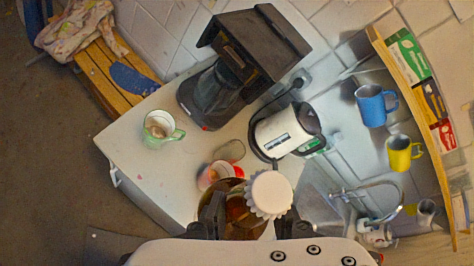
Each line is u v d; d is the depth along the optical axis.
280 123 0.614
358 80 0.607
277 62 0.423
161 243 0.070
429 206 0.571
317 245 0.068
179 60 0.956
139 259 0.060
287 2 0.558
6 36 0.790
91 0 0.819
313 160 0.892
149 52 1.025
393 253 0.921
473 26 0.279
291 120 0.583
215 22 0.374
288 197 0.113
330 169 0.893
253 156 0.699
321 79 0.678
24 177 0.749
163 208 0.466
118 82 0.935
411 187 0.734
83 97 1.162
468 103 0.405
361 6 0.455
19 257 0.552
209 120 0.602
